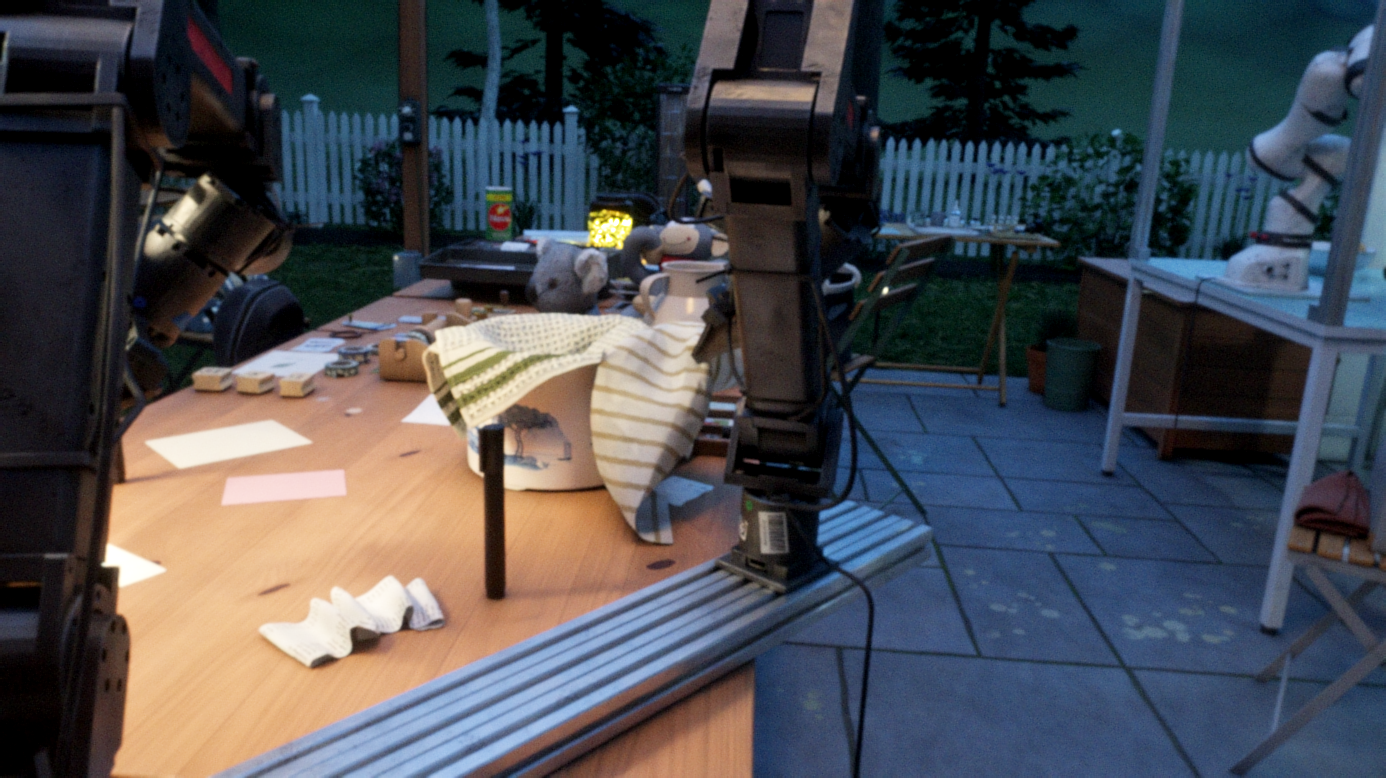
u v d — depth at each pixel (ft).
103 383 1.389
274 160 2.380
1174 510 10.410
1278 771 6.138
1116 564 9.030
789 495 2.492
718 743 2.041
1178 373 11.738
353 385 4.536
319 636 2.380
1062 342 14.403
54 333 1.412
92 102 1.468
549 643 2.215
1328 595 5.668
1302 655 7.553
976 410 13.849
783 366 2.326
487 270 6.462
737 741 2.050
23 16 1.528
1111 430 11.227
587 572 2.780
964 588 8.422
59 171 1.469
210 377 4.305
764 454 2.552
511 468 3.340
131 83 1.520
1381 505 5.586
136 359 2.113
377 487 3.333
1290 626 8.007
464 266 6.470
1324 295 7.231
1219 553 9.374
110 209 1.495
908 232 13.781
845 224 2.794
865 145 2.661
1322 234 20.144
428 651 2.339
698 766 1.965
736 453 2.641
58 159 1.474
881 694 6.788
